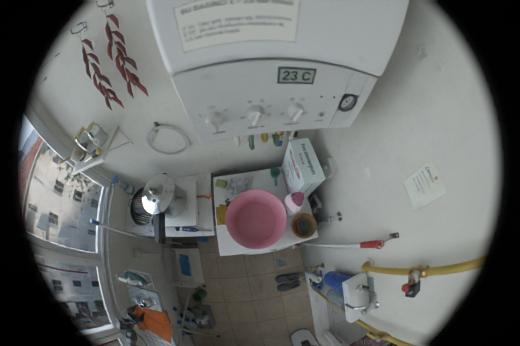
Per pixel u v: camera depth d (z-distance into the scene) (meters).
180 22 0.079
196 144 0.696
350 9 0.071
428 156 0.170
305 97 0.234
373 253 0.372
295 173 0.667
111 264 0.432
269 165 1.053
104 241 0.466
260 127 0.290
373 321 0.211
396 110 0.248
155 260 0.968
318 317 0.929
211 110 0.226
